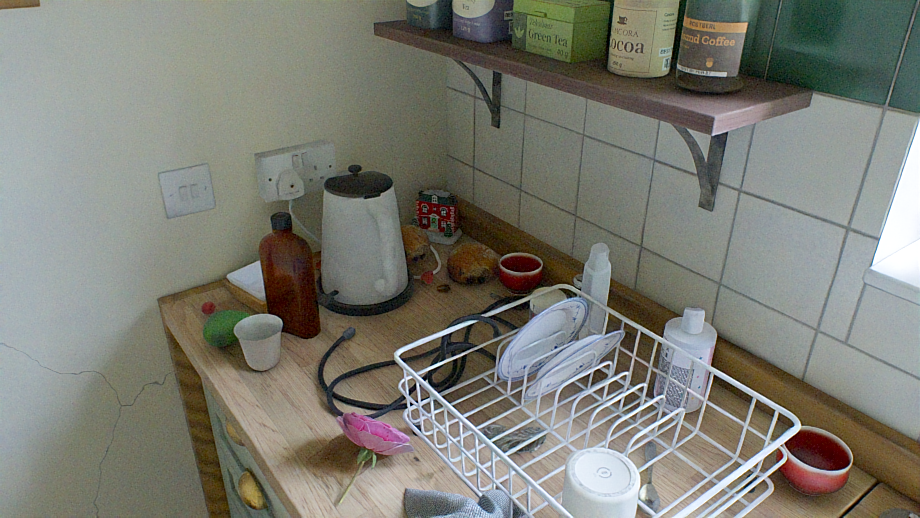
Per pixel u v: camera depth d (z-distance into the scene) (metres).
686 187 1.024
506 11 1.069
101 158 1.102
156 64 1.097
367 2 1.274
